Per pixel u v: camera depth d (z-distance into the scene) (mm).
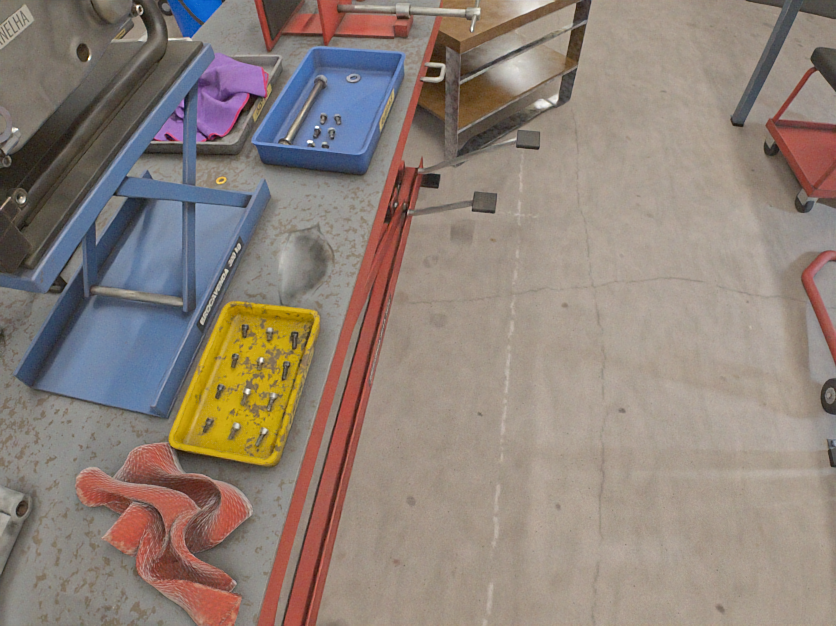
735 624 892
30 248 389
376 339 1211
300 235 781
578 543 1005
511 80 1686
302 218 802
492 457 1117
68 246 427
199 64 587
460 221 1536
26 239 384
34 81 351
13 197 365
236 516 521
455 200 1589
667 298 1346
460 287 1391
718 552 974
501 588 963
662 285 1371
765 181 1604
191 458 581
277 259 754
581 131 1770
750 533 990
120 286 728
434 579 977
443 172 1667
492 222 1529
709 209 1533
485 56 1782
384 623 933
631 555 984
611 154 1694
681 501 1040
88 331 683
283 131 931
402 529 1035
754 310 1312
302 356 653
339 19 1150
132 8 425
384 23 1153
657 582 951
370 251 798
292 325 681
